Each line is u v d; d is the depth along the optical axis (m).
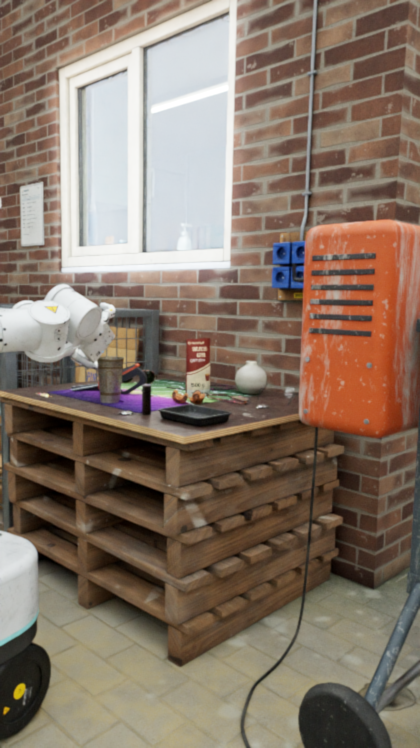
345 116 1.934
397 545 2.083
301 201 2.072
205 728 1.336
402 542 2.109
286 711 1.396
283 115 2.099
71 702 1.412
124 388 2.145
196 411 1.695
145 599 1.651
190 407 1.712
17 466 2.047
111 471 1.661
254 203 2.215
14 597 1.245
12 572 1.240
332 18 1.943
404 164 1.850
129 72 2.704
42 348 1.159
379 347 1.256
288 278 2.029
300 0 2.020
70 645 1.639
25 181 3.310
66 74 3.003
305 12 2.010
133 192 2.716
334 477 1.967
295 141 2.072
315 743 1.200
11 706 1.288
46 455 2.121
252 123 2.195
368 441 1.960
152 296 2.649
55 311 1.159
